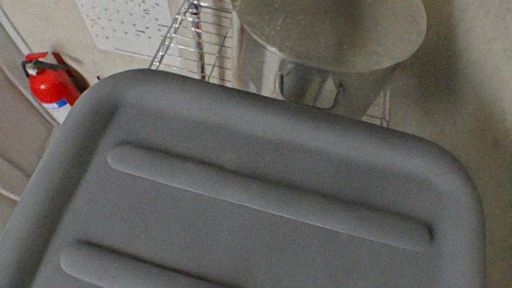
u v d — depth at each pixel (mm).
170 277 158
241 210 179
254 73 367
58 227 167
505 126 261
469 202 187
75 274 155
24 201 167
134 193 179
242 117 204
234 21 355
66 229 167
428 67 450
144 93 207
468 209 185
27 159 1244
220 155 194
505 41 280
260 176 189
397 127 521
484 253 173
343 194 188
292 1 312
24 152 1219
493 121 279
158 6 768
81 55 1047
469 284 164
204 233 172
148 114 203
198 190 181
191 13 652
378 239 176
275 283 163
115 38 920
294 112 207
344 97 349
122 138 194
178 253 166
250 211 179
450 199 190
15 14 917
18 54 1089
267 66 338
